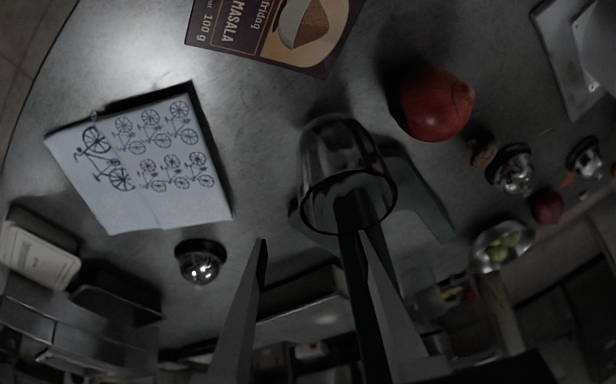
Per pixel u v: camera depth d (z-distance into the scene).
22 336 0.390
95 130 0.272
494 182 0.405
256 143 0.336
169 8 0.218
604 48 0.209
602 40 0.208
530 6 0.233
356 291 0.305
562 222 2.529
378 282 0.137
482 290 2.918
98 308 0.539
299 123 0.324
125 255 0.465
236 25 0.211
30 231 0.353
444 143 0.366
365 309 0.289
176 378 1.866
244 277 0.149
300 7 0.207
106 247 0.444
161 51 0.245
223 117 0.307
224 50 0.225
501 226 0.480
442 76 0.245
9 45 0.832
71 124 0.278
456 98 0.239
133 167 0.316
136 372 0.566
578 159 0.393
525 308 4.300
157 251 0.464
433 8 0.241
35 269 0.422
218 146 0.333
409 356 0.097
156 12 0.218
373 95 0.308
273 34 0.220
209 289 0.573
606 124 0.364
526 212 0.520
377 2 0.236
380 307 0.126
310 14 0.212
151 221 0.392
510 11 0.239
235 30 0.214
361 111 0.321
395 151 0.351
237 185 0.379
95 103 0.267
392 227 0.486
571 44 0.251
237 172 0.364
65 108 0.262
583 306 3.542
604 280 3.454
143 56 0.244
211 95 0.286
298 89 0.294
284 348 3.389
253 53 0.231
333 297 0.488
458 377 0.070
